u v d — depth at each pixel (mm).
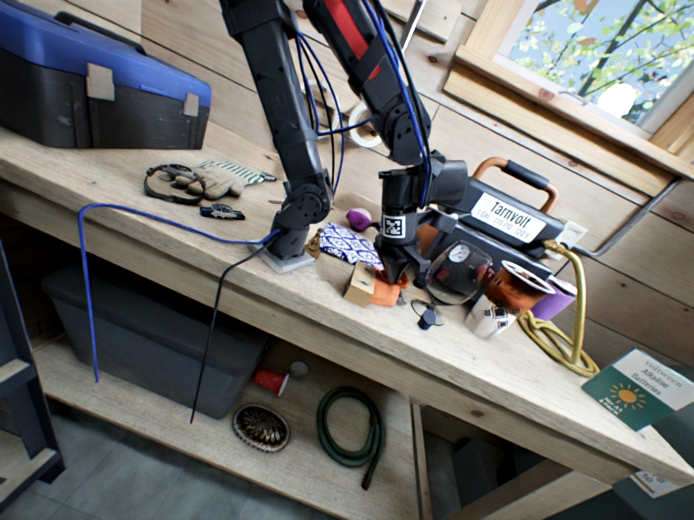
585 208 750
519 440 458
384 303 434
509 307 436
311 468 769
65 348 765
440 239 509
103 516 674
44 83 373
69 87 401
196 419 753
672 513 623
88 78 414
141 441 827
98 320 621
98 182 393
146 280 708
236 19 270
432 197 348
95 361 487
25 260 716
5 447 627
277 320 426
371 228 800
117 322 599
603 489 480
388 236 389
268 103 308
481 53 626
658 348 905
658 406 413
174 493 761
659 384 413
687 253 759
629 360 437
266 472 716
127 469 762
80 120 431
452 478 1155
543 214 519
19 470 607
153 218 374
